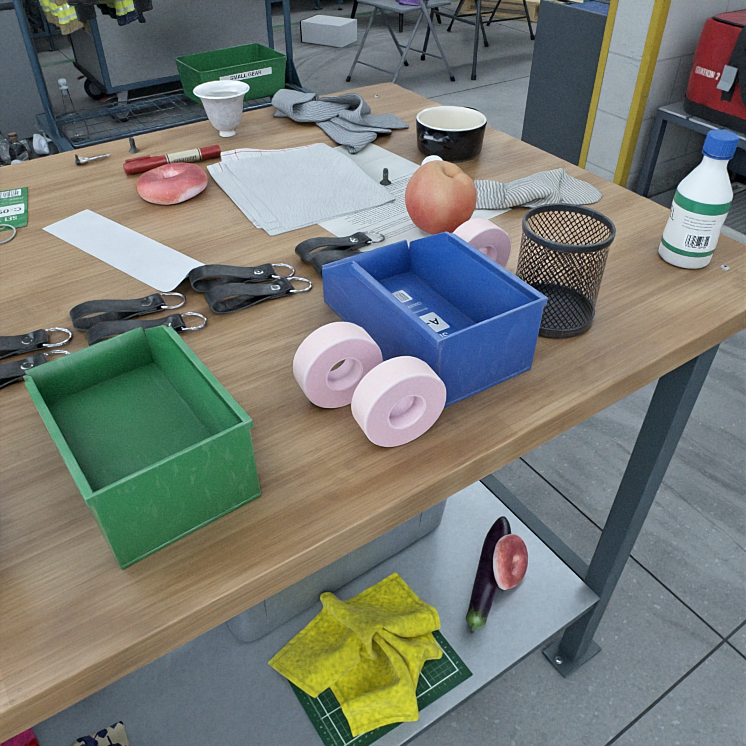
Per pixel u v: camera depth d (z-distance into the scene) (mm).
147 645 403
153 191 817
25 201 838
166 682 991
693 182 671
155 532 431
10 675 376
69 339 615
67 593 417
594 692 1217
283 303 664
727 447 1692
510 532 1155
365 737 931
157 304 647
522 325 542
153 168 904
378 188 844
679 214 690
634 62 2247
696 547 1460
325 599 1057
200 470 426
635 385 603
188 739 929
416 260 685
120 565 427
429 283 679
